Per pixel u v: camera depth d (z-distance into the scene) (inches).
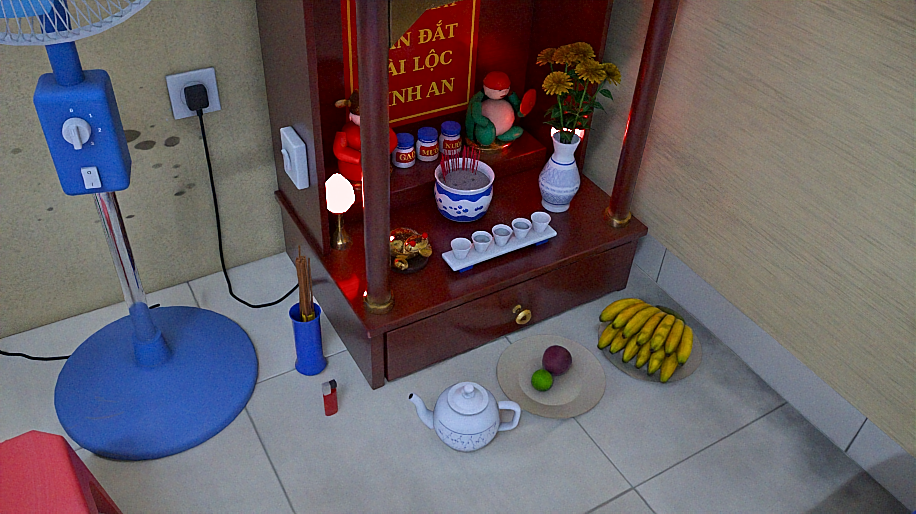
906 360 46.06
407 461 50.14
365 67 39.66
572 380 55.96
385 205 45.69
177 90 51.74
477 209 57.66
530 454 51.07
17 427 50.39
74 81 38.33
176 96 51.96
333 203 52.89
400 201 59.70
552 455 51.10
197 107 52.20
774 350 55.39
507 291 55.25
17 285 54.37
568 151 57.34
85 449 49.40
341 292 52.52
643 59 51.23
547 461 50.71
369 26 38.14
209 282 62.20
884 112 42.62
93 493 43.65
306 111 48.42
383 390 54.60
